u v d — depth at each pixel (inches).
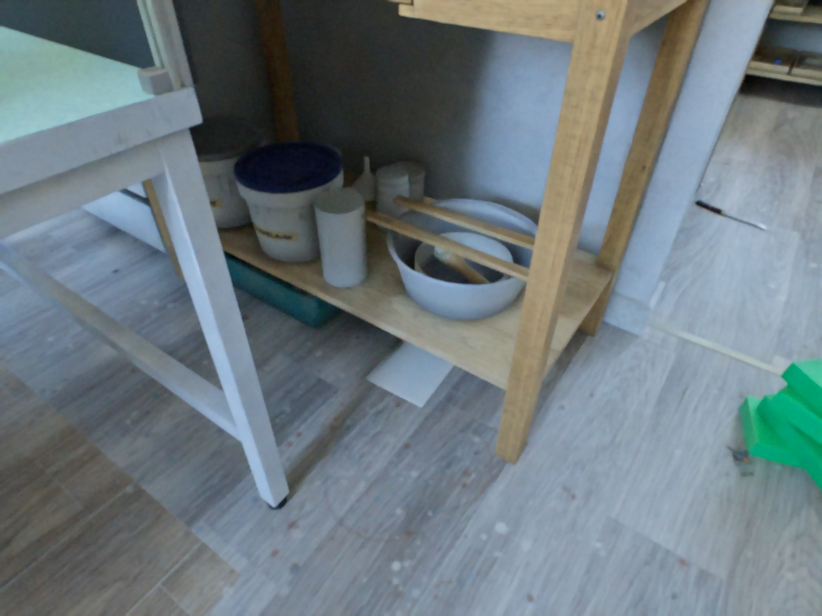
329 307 49.80
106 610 30.76
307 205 41.23
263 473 32.38
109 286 54.64
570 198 24.47
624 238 42.31
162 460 38.66
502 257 43.19
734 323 51.38
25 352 47.07
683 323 51.28
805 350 48.57
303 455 39.14
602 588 32.11
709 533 34.89
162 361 34.70
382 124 54.97
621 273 48.04
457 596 31.65
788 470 38.69
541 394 44.04
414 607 31.14
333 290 41.95
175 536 34.22
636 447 40.10
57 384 44.20
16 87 17.92
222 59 53.18
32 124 15.36
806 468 36.75
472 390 44.28
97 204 60.17
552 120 44.10
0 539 33.92
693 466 38.84
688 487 37.50
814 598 31.82
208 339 25.67
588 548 34.01
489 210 44.27
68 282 55.08
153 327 49.85
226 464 38.47
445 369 45.99
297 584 32.06
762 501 36.73
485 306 38.03
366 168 52.87
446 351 36.76
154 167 18.72
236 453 39.20
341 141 59.78
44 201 16.14
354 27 50.56
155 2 16.26
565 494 36.95
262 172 41.76
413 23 46.74
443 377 45.26
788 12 94.32
